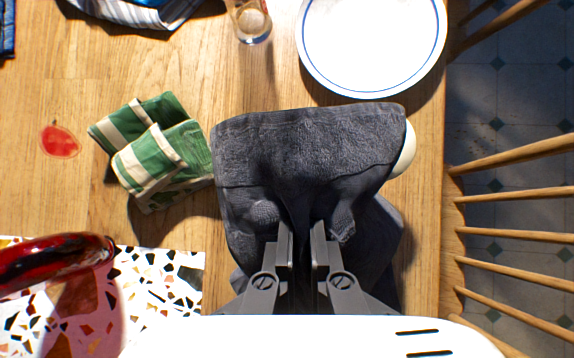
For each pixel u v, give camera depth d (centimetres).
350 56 35.9
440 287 61.5
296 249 14.8
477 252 102.7
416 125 35.2
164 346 7.3
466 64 107.5
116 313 37.7
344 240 15.1
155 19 38.5
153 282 37.5
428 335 7.1
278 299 11.2
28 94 41.5
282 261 11.9
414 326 7.4
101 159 39.5
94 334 37.9
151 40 39.9
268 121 13.0
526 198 46.7
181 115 36.2
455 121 106.6
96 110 40.1
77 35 41.3
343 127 15.3
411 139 28.3
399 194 34.8
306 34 35.9
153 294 37.3
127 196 38.7
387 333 7.2
